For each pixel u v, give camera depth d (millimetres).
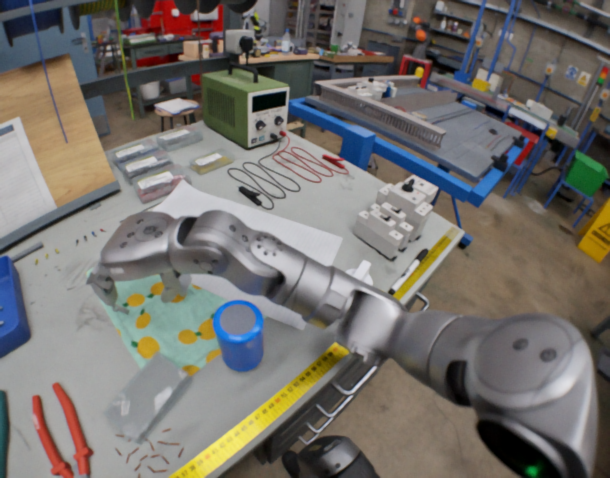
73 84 449
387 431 1037
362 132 819
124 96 3648
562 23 2880
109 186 520
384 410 1101
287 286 267
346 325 289
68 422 237
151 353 327
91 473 216
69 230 459
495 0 3413
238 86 629
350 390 409
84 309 354
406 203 493
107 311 357
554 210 2556
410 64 4632
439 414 1093
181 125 2897
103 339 329
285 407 305
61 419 247
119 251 255
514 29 3471
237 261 260
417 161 792
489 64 2809
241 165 666
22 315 304
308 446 502
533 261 1897
